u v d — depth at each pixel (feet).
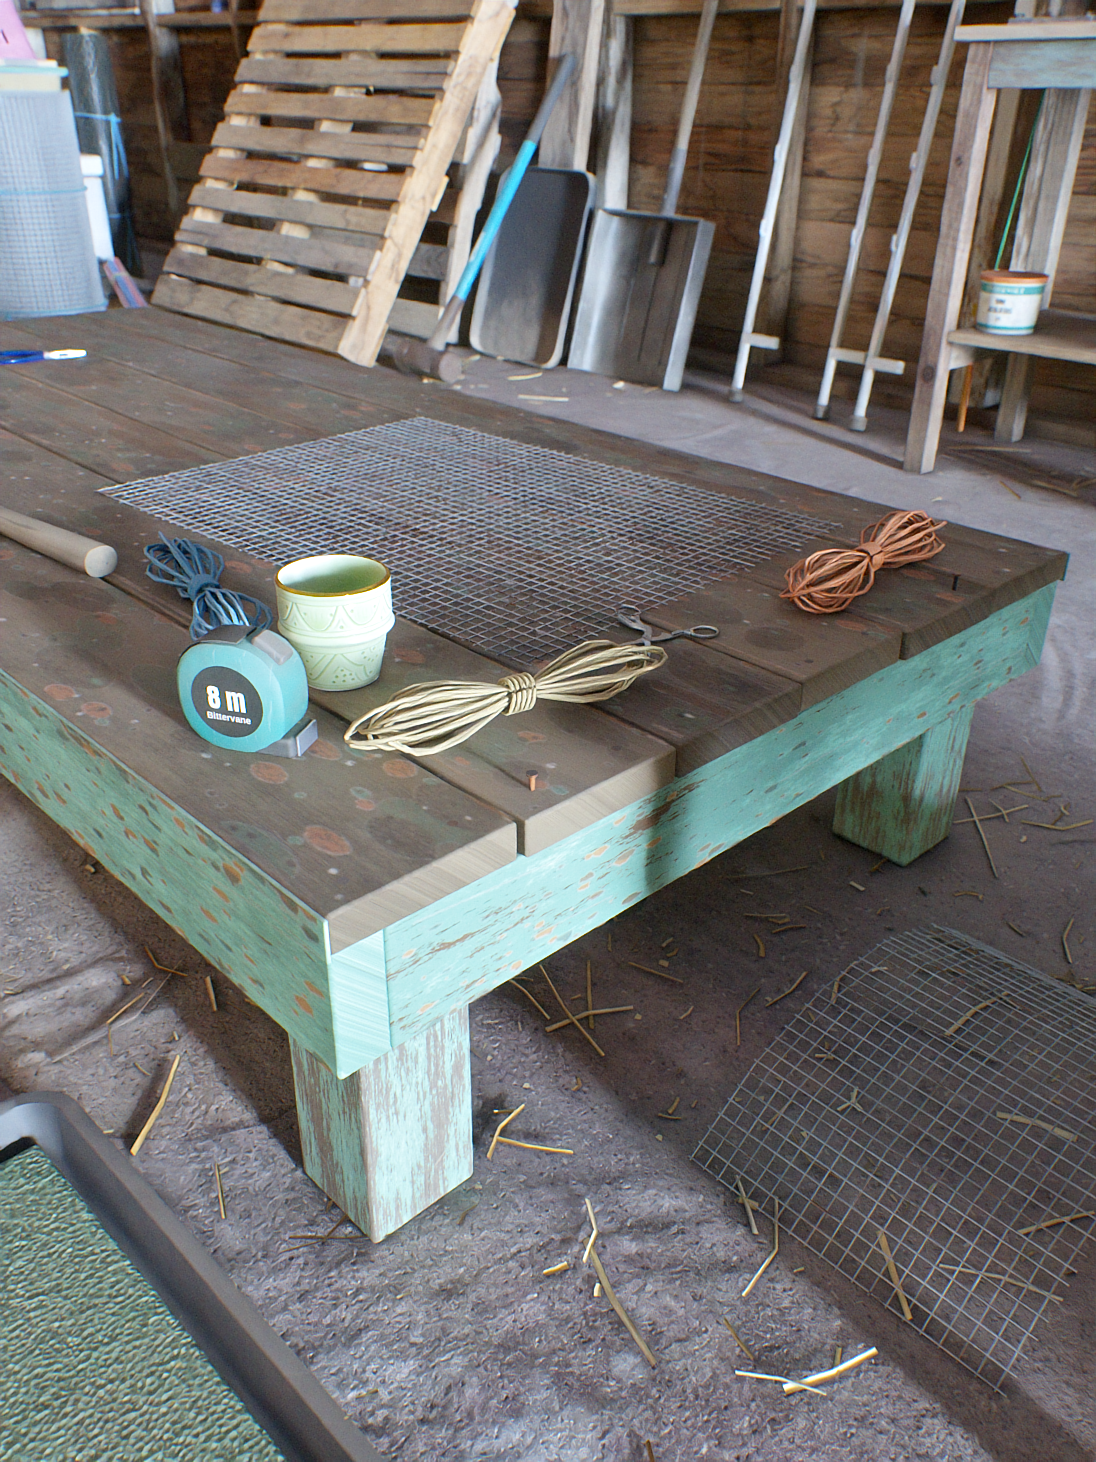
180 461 4.481
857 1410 2.409
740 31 10.010
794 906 3.860
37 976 3.522
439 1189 2.818
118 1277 2.524
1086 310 8.743
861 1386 2.452
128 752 2.560
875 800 4.043
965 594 3.412
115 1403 2.290
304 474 4.346
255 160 11.883
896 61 8.560
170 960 3.589
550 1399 2.418
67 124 9.755
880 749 3.335
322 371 5.887
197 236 12.258
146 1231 2.609
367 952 2.182
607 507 4.047
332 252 10.807
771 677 2.915
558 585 3.428
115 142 14.509
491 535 3.805
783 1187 2.882
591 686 2.678
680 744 2.624
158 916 3.776
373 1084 2.519
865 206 8.891
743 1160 2.951
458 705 2.642
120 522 3.867
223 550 3.654
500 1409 2.400
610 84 10.763
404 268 10.660
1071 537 7.042
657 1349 2.514
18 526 3.595
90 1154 2.754
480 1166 2.925
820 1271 2.682
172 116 16.085
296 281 11.060
